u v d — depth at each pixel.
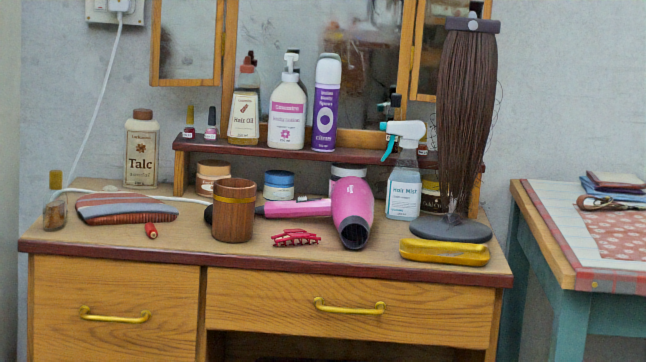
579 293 1.764
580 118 2.294
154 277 1.928
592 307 1.782
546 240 1.896
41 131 2.319
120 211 2.016
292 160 2.324
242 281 1.927
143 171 2.250
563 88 2.281
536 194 2.161
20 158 2.332
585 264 1.749
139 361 1.963
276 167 2.328
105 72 2.289
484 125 2.007
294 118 2.188
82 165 2.333
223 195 1.943
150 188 2.262
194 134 2.217
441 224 2.099
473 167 2.029
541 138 2.305
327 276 1.922
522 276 2.298
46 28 2.271
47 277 1.931
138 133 2.231
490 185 2.329
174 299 1.936
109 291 1.935
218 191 1.948
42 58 2.285
